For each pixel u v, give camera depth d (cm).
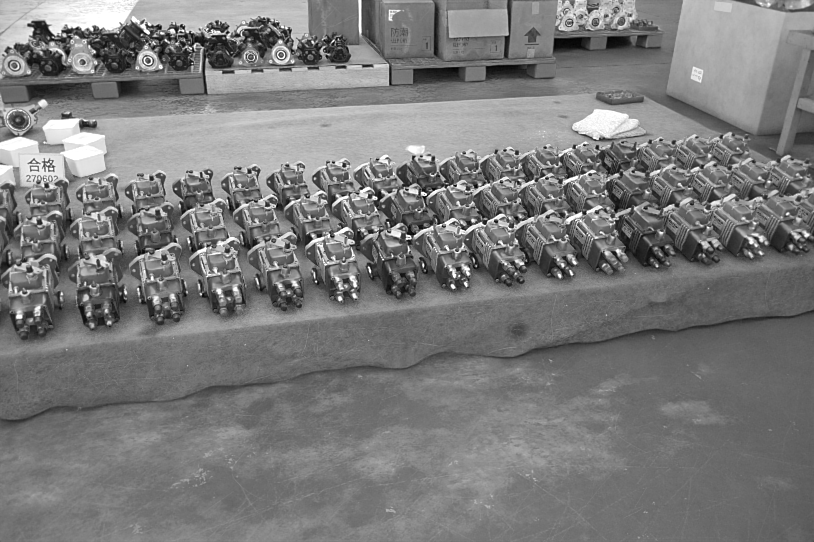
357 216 210.2
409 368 186.0
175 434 162.7
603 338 196.6
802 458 158.3
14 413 164.6
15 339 169.3
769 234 216.7
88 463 154.3
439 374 183.9
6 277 177.0
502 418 169.0
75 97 414.6
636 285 196.8
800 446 161.7
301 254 209.8
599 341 198.2
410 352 185.3
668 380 182.8
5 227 217.9
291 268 183.0
